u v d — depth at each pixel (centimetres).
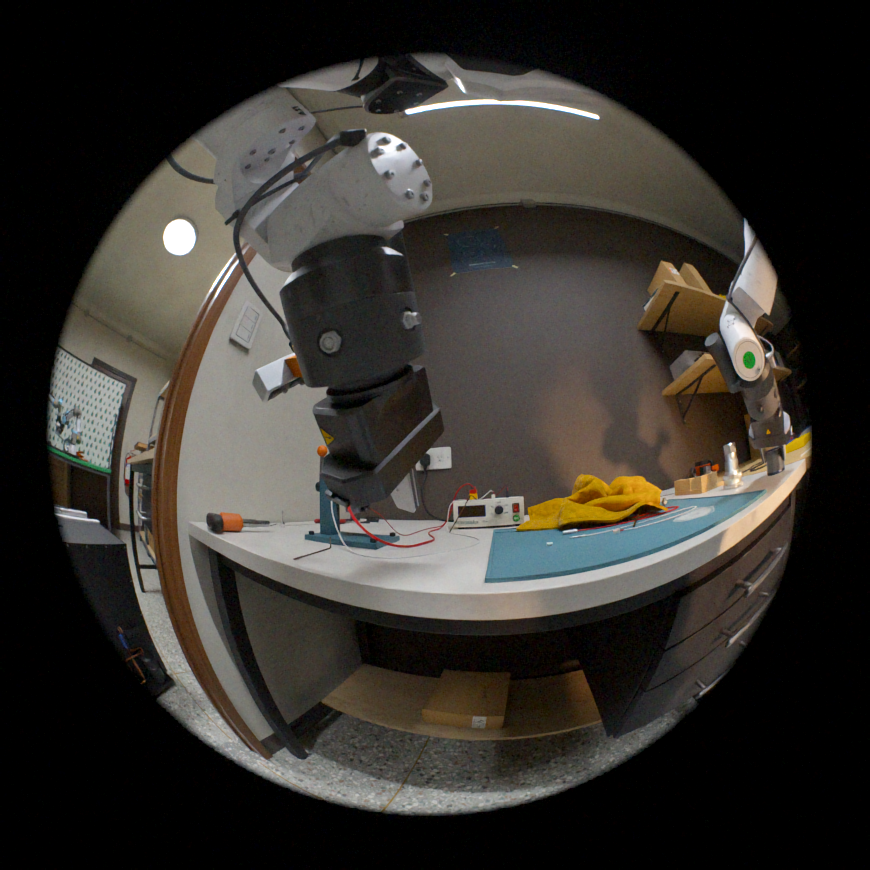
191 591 22.9
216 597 25.5
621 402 67.5
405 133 60.0
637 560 12.9
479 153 74.8
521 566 18.8
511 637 58.9
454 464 79.1
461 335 90.1
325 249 9.9
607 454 65.6
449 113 43.9
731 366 13.9
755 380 9.2
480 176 93.7
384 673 55.4
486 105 33.7
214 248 104.8
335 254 9.8
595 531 26.8
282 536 33.9
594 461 66.5
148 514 35.4
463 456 79.0
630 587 11.3
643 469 60.2
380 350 12.5
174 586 19.3
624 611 13.3
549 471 70.3
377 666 60.8
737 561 7.3
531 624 15.9
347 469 15.4
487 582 16.5
